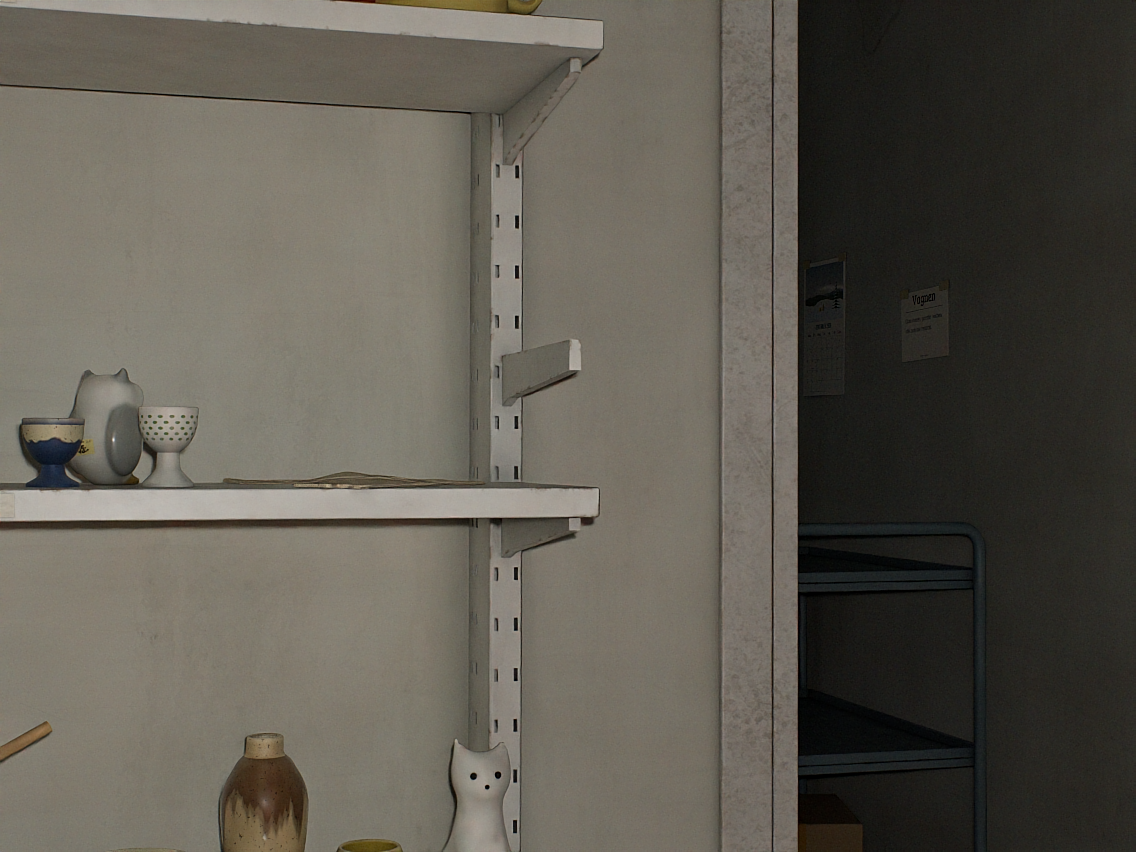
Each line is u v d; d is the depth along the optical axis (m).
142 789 1.651
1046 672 3.113
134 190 1.659
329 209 1.712
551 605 1.768
